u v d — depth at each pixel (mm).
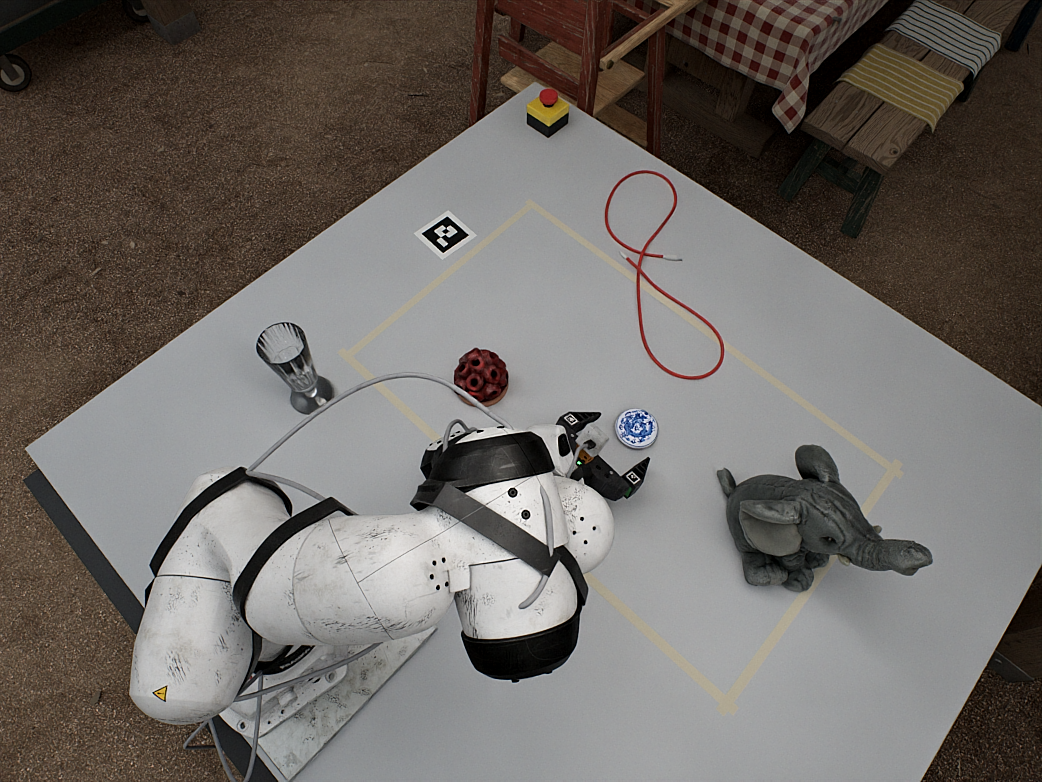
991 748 1594
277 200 2392
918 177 2483
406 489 1088
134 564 1026
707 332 1236
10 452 1928
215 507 651
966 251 2319
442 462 563
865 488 1097
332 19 2887
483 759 908
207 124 2574
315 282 1280
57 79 2696
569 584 566
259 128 2565
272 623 553
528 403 1164
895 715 937
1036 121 2642
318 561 527
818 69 2767
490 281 1285
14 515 1840
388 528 527
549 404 1163
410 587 502
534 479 557
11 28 2467
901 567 790
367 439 1129
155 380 1177
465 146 1454
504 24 2879
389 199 1380
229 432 1132
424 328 1233
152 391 1167
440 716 933
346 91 2667
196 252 2279
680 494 1089
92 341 2108
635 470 1039
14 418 1979
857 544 847
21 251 2276
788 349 1221
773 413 1159
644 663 968
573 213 1367
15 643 1683
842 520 848
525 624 535
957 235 2353
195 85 2680
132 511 1065
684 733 925
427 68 2734
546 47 1934
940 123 2625
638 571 1030
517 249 1322
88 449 1114
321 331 1228
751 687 954
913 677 961
